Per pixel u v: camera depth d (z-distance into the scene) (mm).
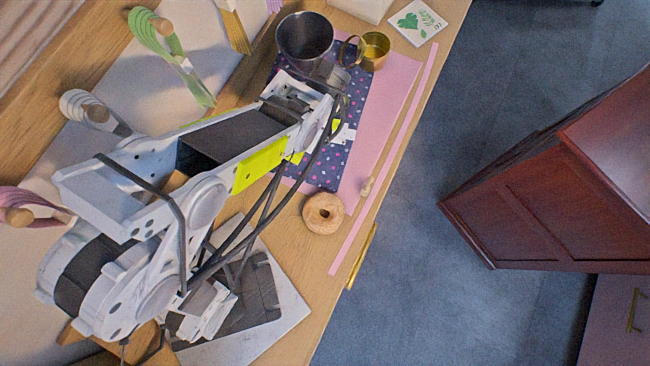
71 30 323
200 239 252
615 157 638
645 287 1120
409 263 1459
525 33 1802
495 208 1086
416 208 1531
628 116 662
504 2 1867
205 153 254
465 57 1766
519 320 1381
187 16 480
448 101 1691
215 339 551
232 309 504
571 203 778
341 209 609
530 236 1005
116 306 204
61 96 330
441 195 1546
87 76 357
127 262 209
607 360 1133
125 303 212
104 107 320
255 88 715
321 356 1359
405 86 707
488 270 1442
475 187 1114
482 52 1773
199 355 554
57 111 343
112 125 439
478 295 1413
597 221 741
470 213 1264
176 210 198
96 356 618
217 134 283
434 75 713
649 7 1833
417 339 1369
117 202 186
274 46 746
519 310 1392
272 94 378
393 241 1489
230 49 621
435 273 1444
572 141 650
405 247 1480
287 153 366
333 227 600
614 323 1170
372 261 1466
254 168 283
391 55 731
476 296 1412
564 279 1424
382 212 1529
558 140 755
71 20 326
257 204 354
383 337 1374
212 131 284
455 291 1420
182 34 486
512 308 1395
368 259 1469
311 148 450
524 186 892
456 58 1766
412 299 1415
